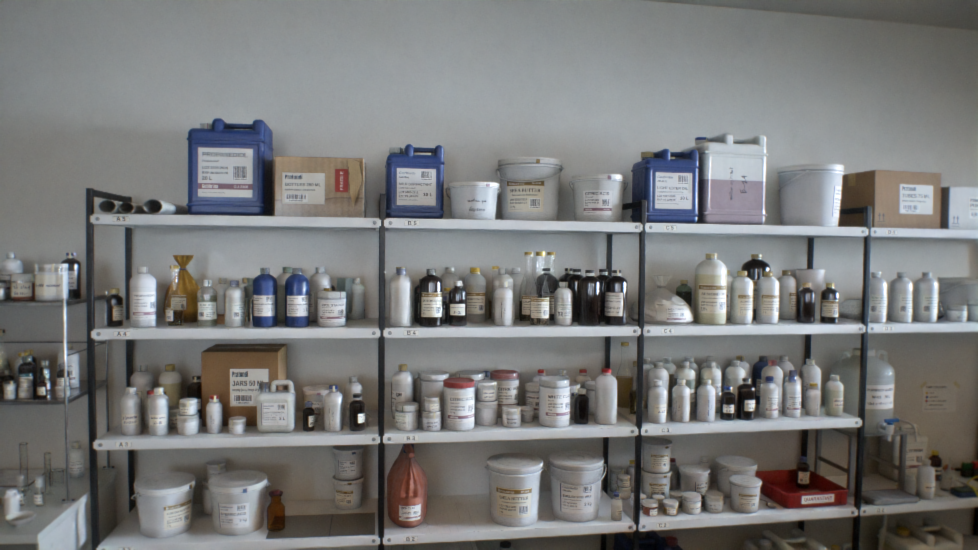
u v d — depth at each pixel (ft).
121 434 8.609
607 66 10.645
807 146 11.199
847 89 11.276
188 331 8.451
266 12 9.858
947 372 11.754
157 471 9.850
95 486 8.338
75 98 9.509
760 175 9.585
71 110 9.507
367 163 10.150
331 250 10.116
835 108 11.254
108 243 9.645
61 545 7.944
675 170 9.350
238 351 9.116
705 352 11.051
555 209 9.701
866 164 11.375
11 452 9.537
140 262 9.719
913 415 11.679
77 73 9.501
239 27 9.810
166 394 9.298
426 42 10.217
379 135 10.162
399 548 9.546
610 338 10.660
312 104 10.002
